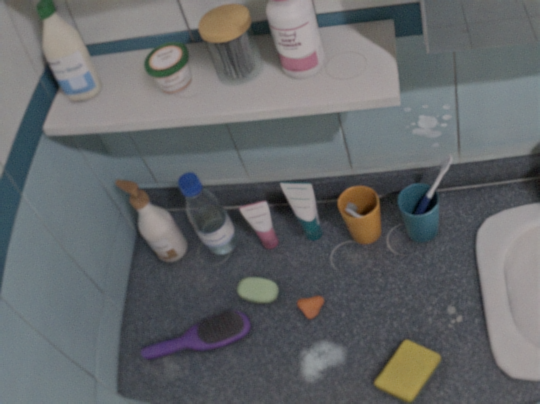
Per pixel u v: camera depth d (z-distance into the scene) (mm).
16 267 668
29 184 777
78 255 884
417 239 1081
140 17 897
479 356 897
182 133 1063
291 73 835
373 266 1057
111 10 884
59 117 824
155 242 1033
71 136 951
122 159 1105
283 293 1023
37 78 856
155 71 804
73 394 678
